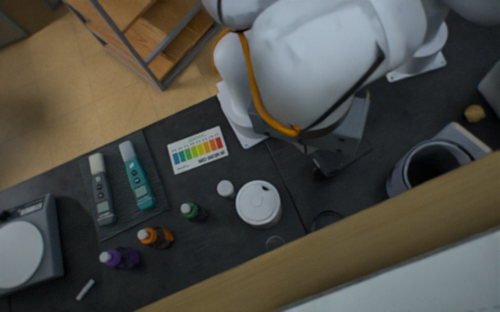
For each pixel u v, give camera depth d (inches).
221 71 23.75
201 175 32.04
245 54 12.43
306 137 12.03
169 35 69.58
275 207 27.12
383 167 29.76
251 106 13.63
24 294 31.01
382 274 9.52
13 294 31.16
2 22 82.73
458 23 32.97
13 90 84.14
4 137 80.14
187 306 12.47
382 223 12.36
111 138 75.74
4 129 80.86
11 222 31.53
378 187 29.30
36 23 90.03
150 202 31.04
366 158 30.23
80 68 83.16
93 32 74.54
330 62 8.70
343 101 10.11
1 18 81.79
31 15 91.22
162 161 33.09
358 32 8.84
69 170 34.31
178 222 30.96
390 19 8.99
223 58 22.91
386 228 12.29
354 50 8.85
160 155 33.32
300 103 9.47
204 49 79.46
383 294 9.33
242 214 27.21
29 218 31.39
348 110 11.71
